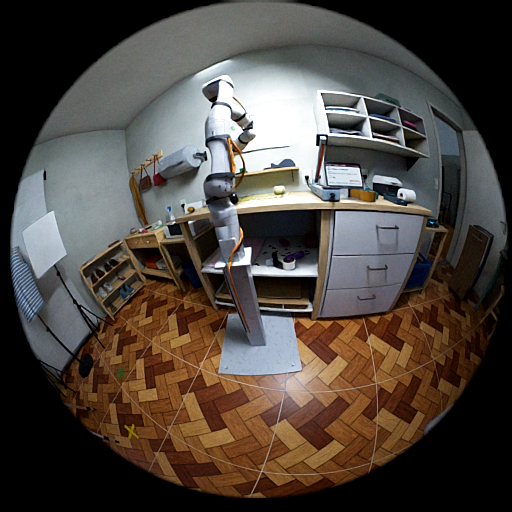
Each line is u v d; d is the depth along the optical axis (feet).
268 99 2.487
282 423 1.141
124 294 4.186
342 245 2.091
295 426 1.039
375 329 2.379
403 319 2.196
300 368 2.132
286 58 1.453
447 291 1.807
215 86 0.835
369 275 2.195
